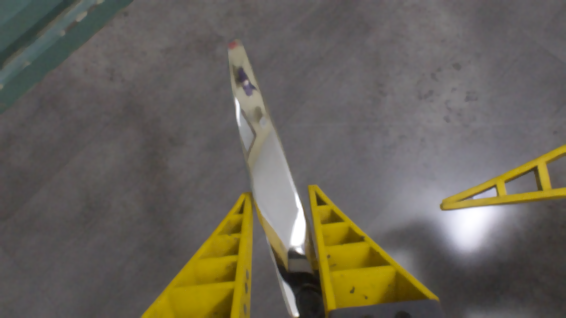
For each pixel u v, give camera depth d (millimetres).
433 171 349
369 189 346
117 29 382
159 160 353
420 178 348
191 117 361
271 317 323
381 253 153
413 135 356
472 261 332
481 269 330
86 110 363
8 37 439
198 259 161
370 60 373
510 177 173
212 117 361
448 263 331
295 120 360
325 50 376
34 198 346
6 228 340
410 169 349
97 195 346
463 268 330
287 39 378
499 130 357
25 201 345
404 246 335
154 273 331
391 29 380
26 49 474
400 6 386
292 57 374
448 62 372
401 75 369
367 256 160
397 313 126
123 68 373
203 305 148
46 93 367
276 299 326
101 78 370
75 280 330
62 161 353
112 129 359
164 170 350
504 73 369
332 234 173
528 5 385
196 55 375
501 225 338
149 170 351
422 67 371
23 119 362
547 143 354
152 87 368
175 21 383
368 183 347
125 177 349
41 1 440
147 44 378
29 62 480
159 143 356
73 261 333
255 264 332
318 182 347
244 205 195
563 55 373
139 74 371
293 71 371
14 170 351
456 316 322
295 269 193
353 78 369
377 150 353
